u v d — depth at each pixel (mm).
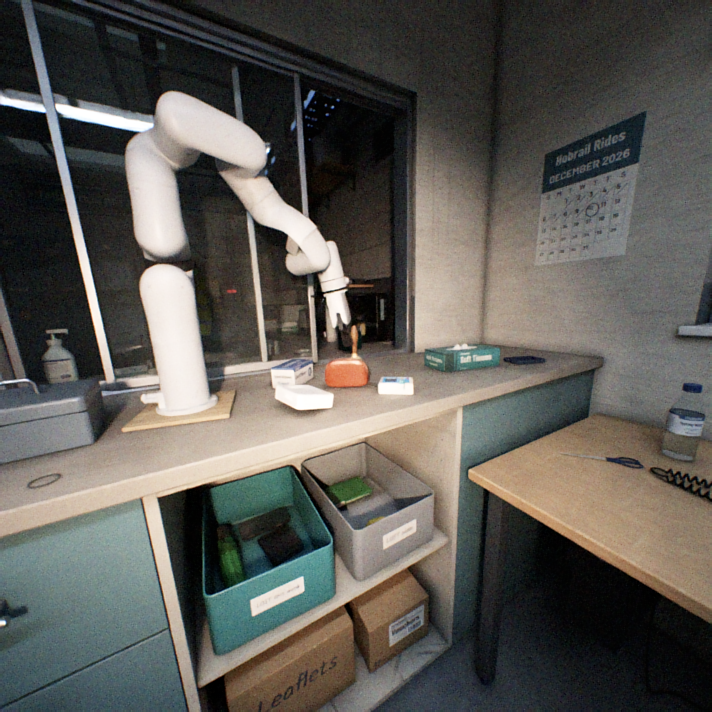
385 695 815
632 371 1011
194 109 522
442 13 1096
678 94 839
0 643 388
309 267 764
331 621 803
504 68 1240
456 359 947
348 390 787
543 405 966
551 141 1127
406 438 971
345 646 800
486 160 1327
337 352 1402
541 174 1173
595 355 1098
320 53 914
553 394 986
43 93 684
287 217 699
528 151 1203
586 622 684
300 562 630
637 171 933
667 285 910
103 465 449
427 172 1183
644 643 1005
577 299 1124
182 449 491
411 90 1087
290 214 703
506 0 1197
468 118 1237
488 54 1231
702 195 826
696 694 873
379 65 1012
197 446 500
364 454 1142
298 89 946
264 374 1007
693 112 820
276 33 848
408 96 1112
